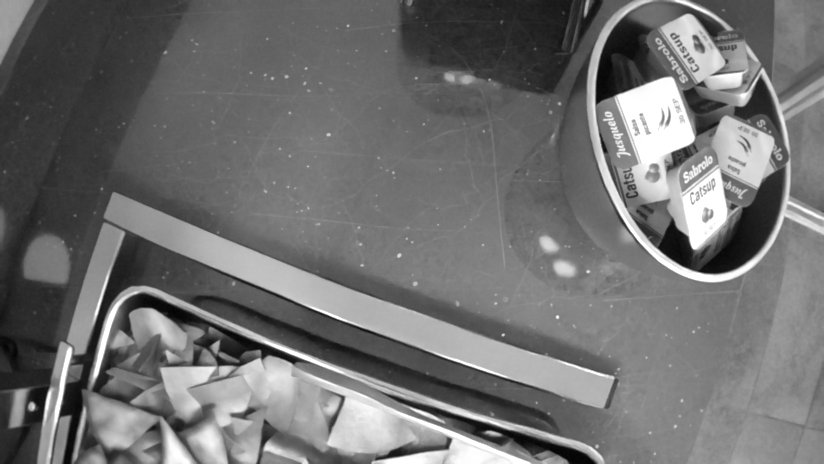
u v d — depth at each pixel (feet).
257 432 1.019
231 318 1.265
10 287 1.274
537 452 1.039
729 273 0.923
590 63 0.860
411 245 1.295
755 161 0.896
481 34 1.390
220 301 1.272
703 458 4.071
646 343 1.251
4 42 1.036
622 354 1.247
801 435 4.072
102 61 1.391
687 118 0.838
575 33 1.382
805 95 2.280
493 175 1.323
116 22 1.408
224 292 1.276
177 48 1.392
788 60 4.742
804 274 4.347
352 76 1.369
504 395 1.233
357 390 0.982
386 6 1.406
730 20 1.410
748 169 0.901
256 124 1.349
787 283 4.335
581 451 1.011
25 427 1.184
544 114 1.351
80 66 1.324
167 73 1.379
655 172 0.926
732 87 0.922
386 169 1.327
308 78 1.370
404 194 1.316
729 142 0.926
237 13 1.408
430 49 1.382
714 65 0.883
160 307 1.214
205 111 1.357
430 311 1.269
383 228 1.302
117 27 1.411
